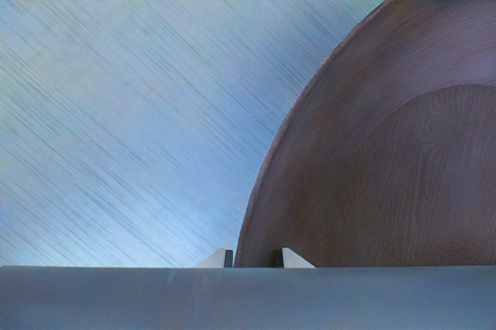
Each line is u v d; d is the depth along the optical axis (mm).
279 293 72
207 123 185
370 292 73
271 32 186
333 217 196
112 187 180
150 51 178
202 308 69
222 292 72
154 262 185
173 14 178
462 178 207
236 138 187
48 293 71
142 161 181
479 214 210
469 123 205
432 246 207
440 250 208
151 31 177
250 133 188
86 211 179
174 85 181
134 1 175
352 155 195
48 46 171
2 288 72
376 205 200
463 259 211
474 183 208
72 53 173
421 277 76
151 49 178
